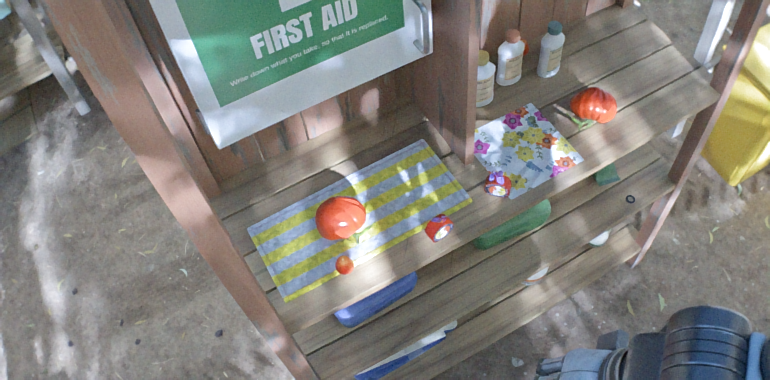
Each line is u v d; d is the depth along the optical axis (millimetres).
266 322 939
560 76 1298
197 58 756
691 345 414
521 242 1479
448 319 1380
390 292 1355
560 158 1173
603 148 1180
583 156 1173
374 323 1388
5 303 2029
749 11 1056
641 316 1852
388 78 1232
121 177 2331
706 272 1913
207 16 717
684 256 1956
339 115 1240
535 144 1196
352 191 1160
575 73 1301
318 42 842
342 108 1229
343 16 830
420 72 1164
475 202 1131
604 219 1497
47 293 2046
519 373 1786
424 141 1216
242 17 746
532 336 1850
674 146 2221
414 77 1209
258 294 864
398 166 1186
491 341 1707
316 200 1154
